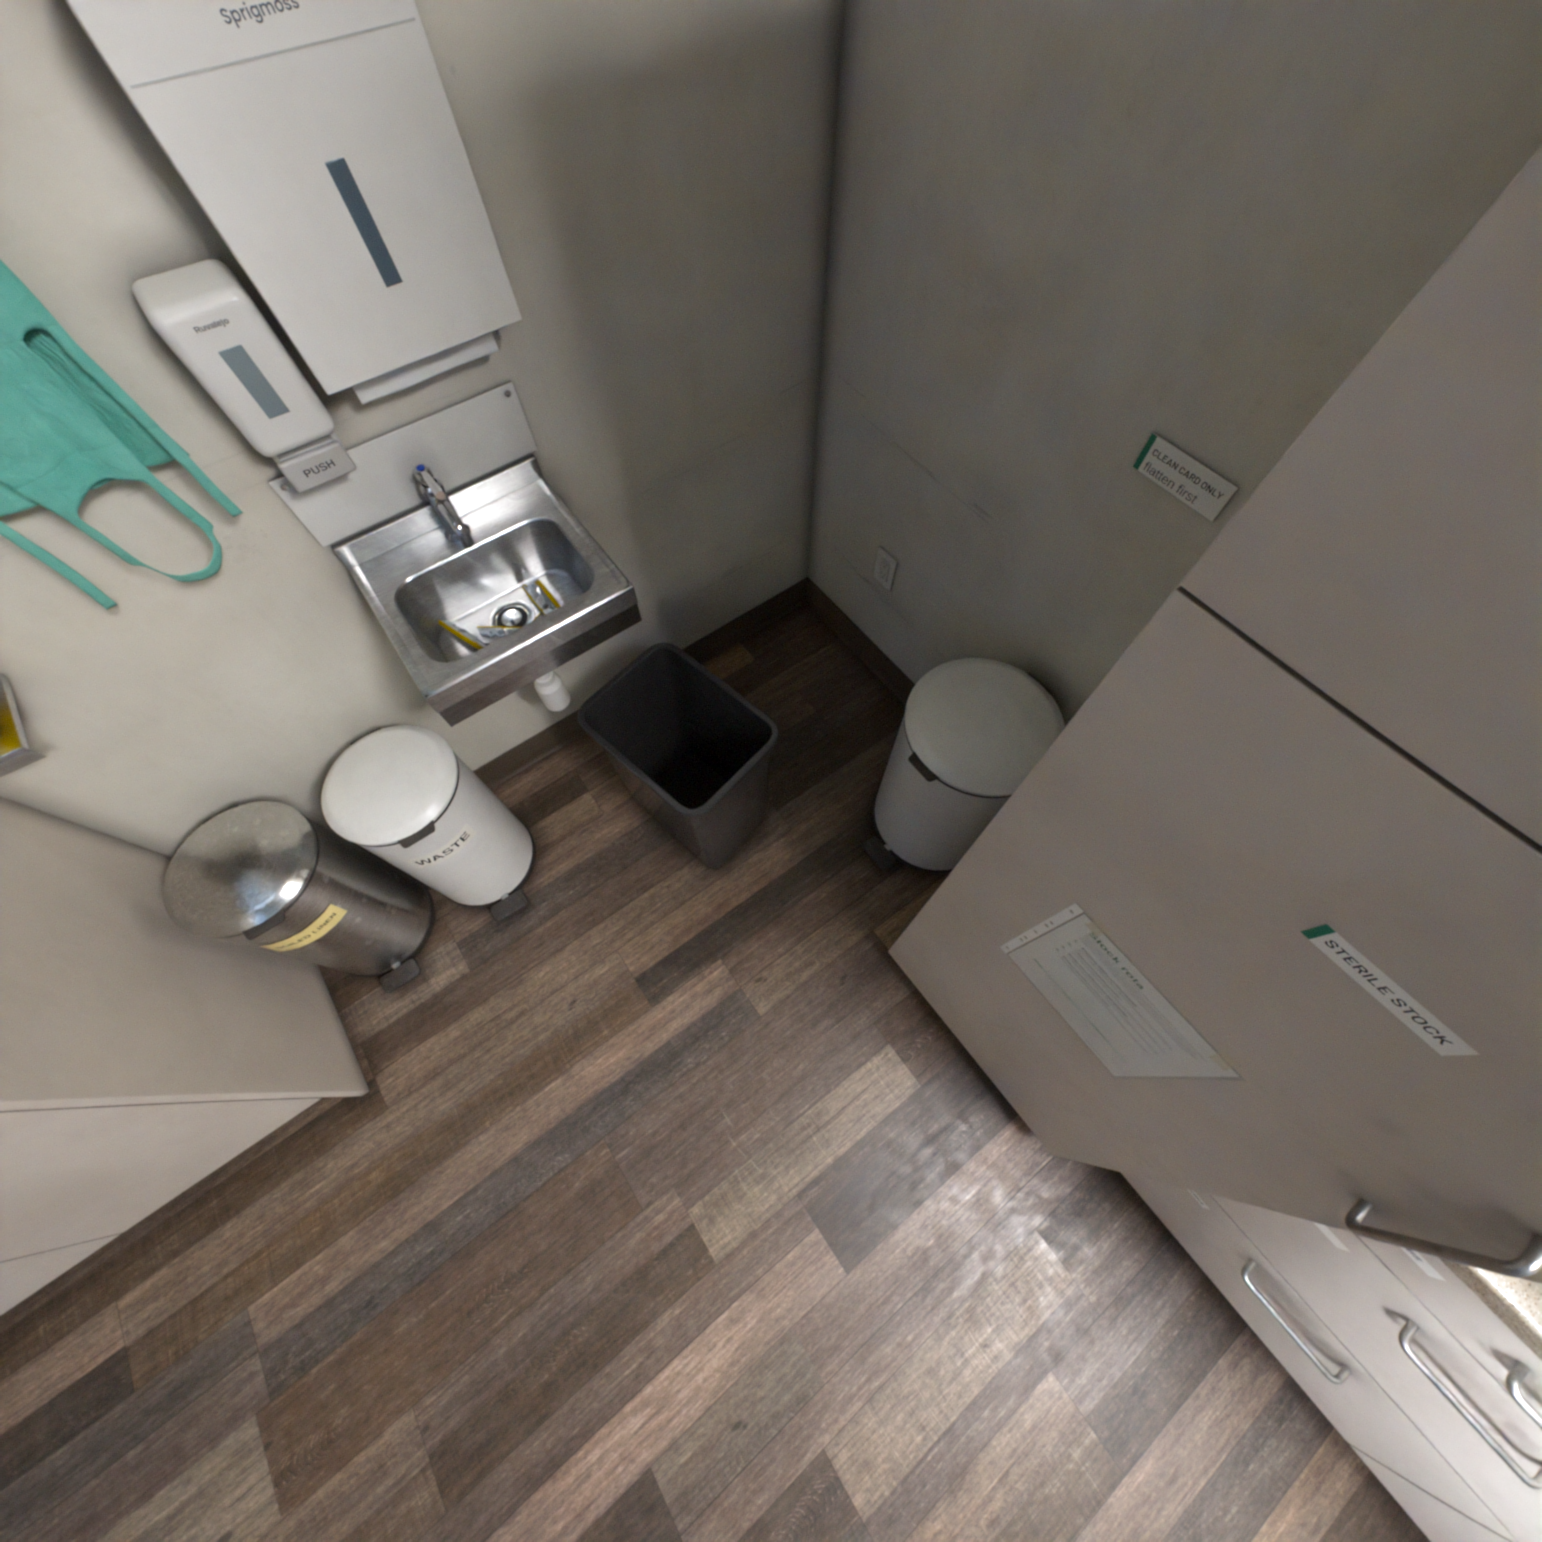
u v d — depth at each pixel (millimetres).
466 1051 1648
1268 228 777
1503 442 297
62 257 771
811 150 1174
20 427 786
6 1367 1401
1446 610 344
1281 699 439
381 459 1110
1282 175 747
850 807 1931
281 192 741
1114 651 1291
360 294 841
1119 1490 1301
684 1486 1304
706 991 1707
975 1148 1546
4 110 683
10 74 670
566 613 1155
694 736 1890
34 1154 995
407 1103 1597
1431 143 657
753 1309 1418
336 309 838
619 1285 1438
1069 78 858
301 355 865
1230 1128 786
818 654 2171
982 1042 1411
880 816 1813
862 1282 1437
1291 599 400
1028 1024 1134
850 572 1945
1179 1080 820
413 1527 1287
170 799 1358
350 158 753
